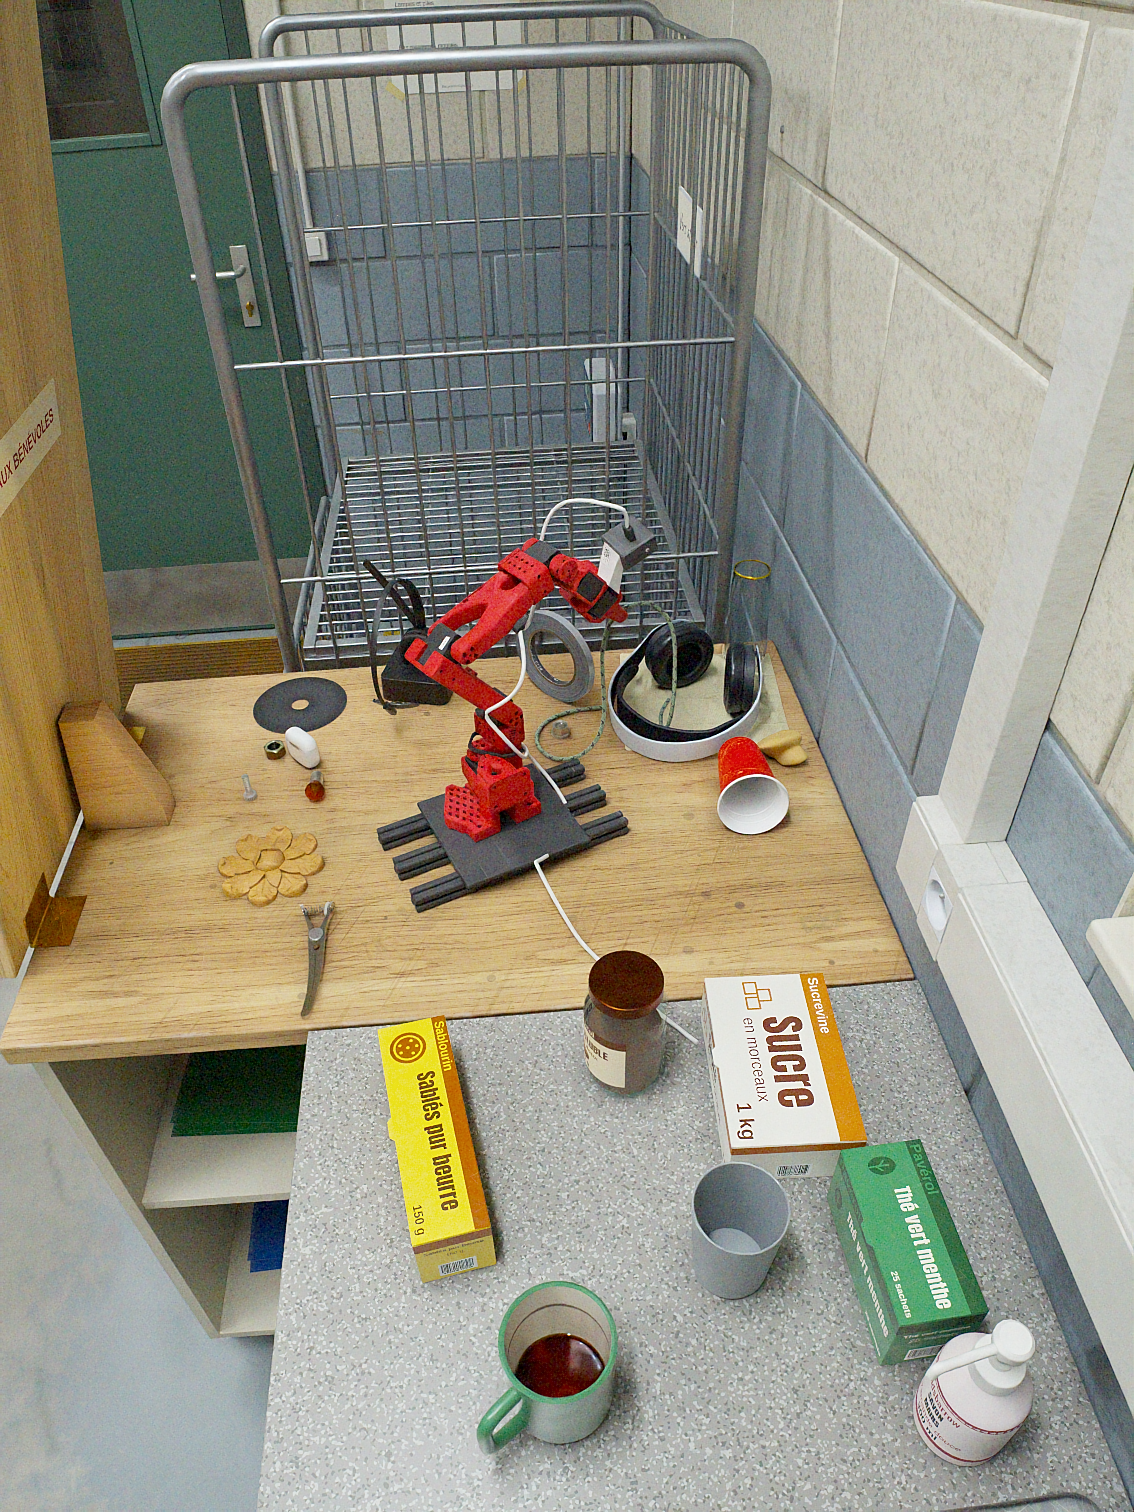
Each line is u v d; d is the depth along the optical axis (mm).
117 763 1142
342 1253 820
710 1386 738
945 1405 657
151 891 1128
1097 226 563
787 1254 810
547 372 2744
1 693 949
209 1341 1605
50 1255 1713
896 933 1058
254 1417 1519
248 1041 996
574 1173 869
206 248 1150
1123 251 542
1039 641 687
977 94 755
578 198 2474
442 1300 790
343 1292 796
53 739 1106
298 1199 855
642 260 2388
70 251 2448
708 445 1517
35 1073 1990
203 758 1301
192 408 2725
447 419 2809
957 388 836
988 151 748
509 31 2235
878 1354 744
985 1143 877
